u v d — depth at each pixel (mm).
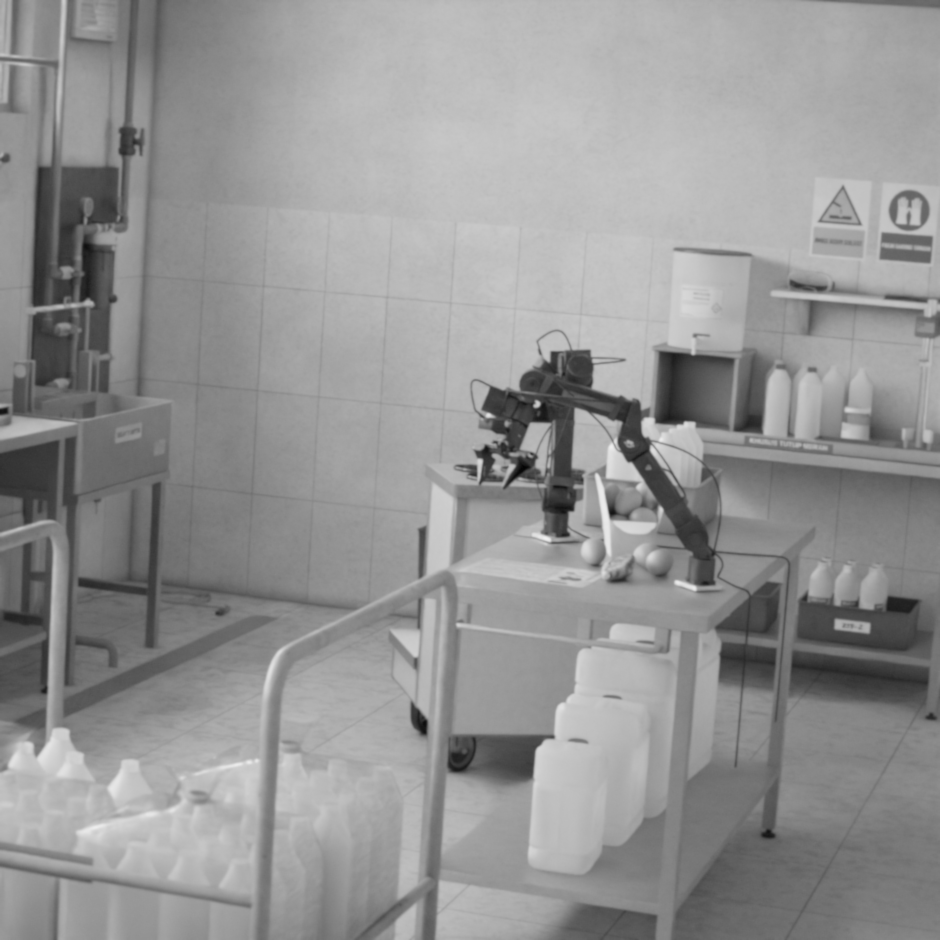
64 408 8350
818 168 8483
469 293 8917
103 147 8850
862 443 7988
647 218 8686
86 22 8684
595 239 8752
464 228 8896
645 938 5624
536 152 8783
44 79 8352
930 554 8510
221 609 8925
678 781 5208
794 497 8635
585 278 8779
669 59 8599
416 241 8957
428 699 6956
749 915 5841
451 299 8941
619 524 5705
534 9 8727
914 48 8337
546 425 8883
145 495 9401
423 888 4123
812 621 8189
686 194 8634
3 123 8104
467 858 5494
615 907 5283
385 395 9059
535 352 8866
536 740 7401
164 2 9156
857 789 7066
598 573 5523
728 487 8704
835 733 7733
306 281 9104
